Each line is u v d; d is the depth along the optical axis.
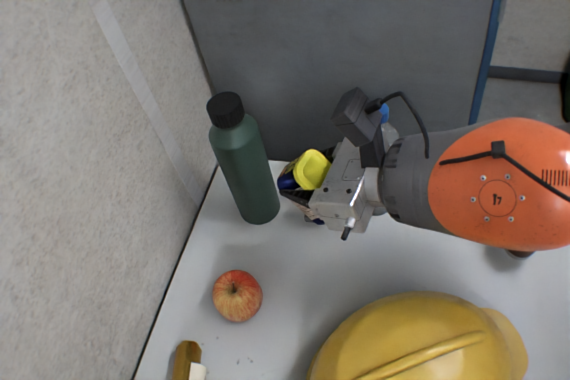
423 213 0.399
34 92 0.408
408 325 0.428
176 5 0.655
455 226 0.381
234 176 0.620
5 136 0.379
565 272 0.575
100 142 0.524
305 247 0.685
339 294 0.626
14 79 0.380
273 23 0.651
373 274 0.636
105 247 0.554
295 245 0.691
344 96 0.413
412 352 0.406
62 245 0.473
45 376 0.451
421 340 0.413
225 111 0.538
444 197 0.374
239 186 0.638
